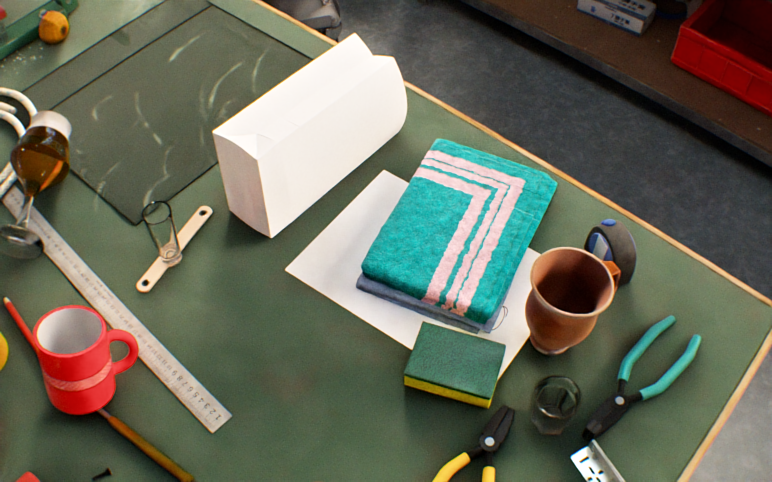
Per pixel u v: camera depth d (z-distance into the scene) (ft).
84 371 2.627
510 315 3.105
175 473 2.642
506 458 2.728
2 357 2.904
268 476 2.679
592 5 7.943
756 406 5.732
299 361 2.973
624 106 7.857
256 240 3.337
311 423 2.811
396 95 3.489
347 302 3.141
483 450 2.718
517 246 3.222
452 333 2.923
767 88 6.957
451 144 3.592
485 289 3.084
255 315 3.101
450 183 3.435
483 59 8.289
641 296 3.164
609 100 7.910
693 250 6.699
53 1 4.359
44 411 2.808
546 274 2.872
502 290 3.103
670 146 7.505
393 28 8.618
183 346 3.006
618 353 2.996
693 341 2.982
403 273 3.128
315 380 2.922
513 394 2.889
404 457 2.731
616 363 2.968
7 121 3.814
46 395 2.851
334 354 2.994
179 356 2.977
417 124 3.786
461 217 3.313
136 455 2.713
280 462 2.713
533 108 7.814
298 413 2.835
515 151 3.677
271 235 3.308
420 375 2.828
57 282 3.186
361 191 3.514
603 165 7.330
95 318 2.760
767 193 7.132
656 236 3.362
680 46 7.385
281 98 3.242
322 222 3.401
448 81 8.057
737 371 2.936
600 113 7.784
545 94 7.950
